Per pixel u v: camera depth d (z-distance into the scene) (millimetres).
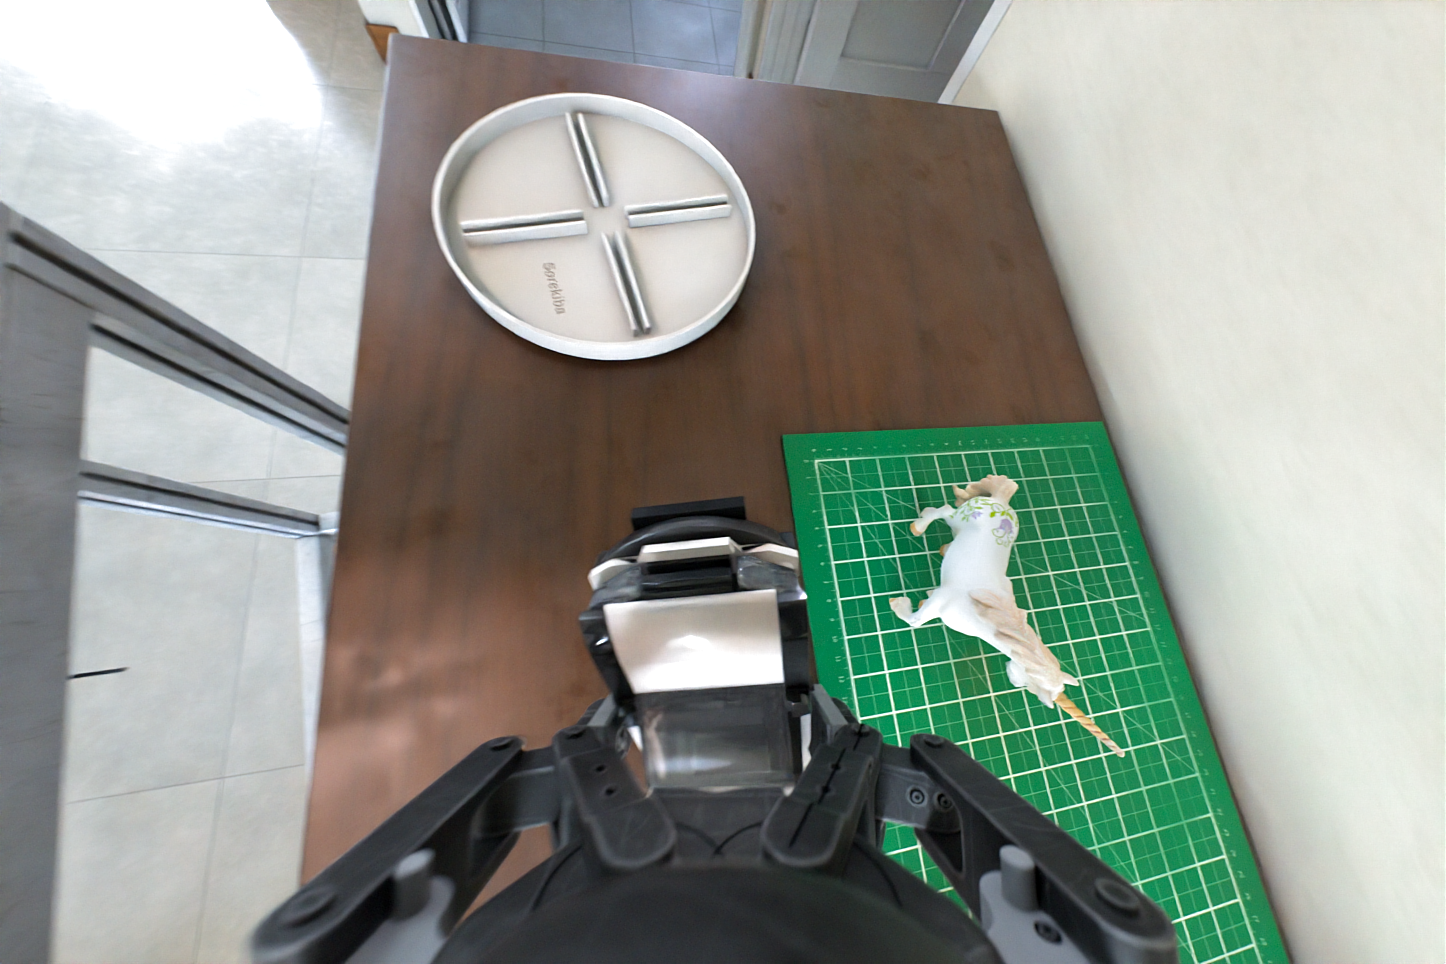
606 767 89
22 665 204
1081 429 346
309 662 711
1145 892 261
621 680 123
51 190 962
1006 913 68
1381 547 238
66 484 235
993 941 63
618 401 285
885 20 1121
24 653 206
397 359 267
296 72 1149
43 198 955
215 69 1110
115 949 684
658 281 300
